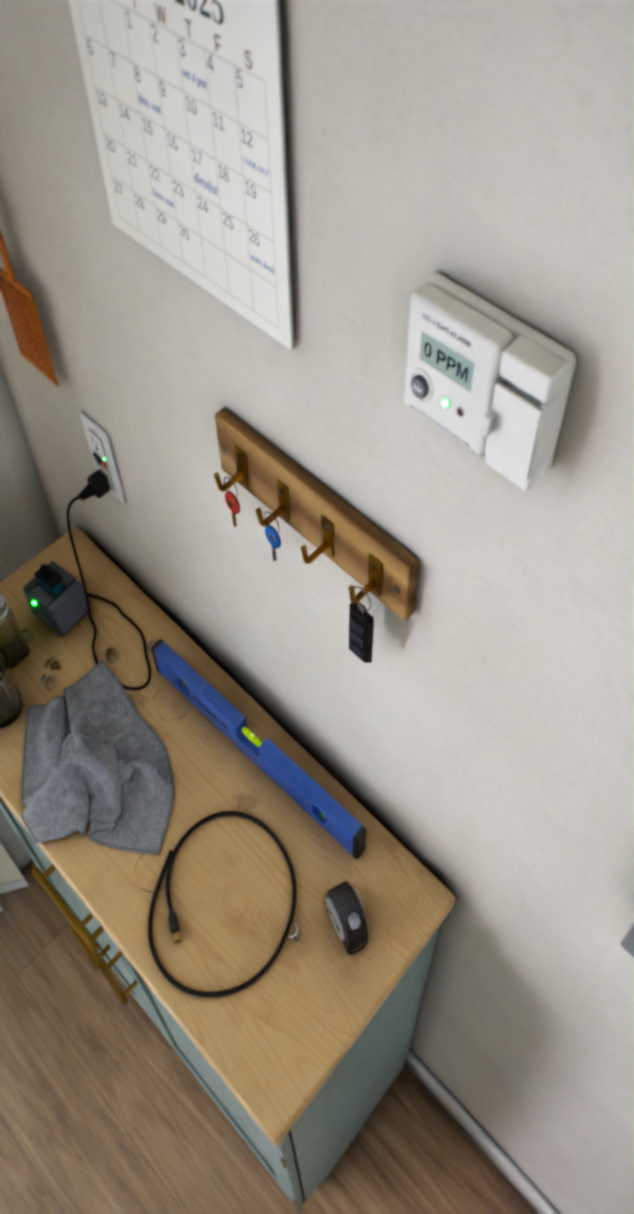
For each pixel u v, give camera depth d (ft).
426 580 2.610
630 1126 3.728
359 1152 5.696
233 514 3.060
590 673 2.276
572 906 3.041
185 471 3.461
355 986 3.447
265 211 2.189
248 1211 5.503
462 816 3.299
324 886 3.675
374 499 2.581
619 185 1.504
